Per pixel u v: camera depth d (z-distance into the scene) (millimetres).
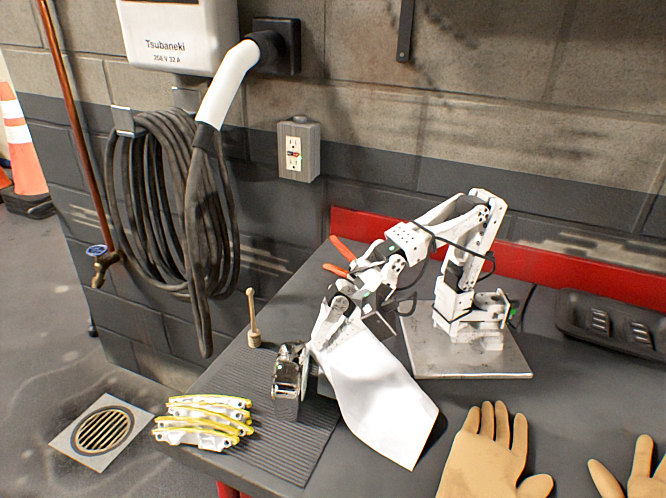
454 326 677
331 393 613
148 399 1678
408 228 568
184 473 1430
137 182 1073
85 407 1638
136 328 1617
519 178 809
